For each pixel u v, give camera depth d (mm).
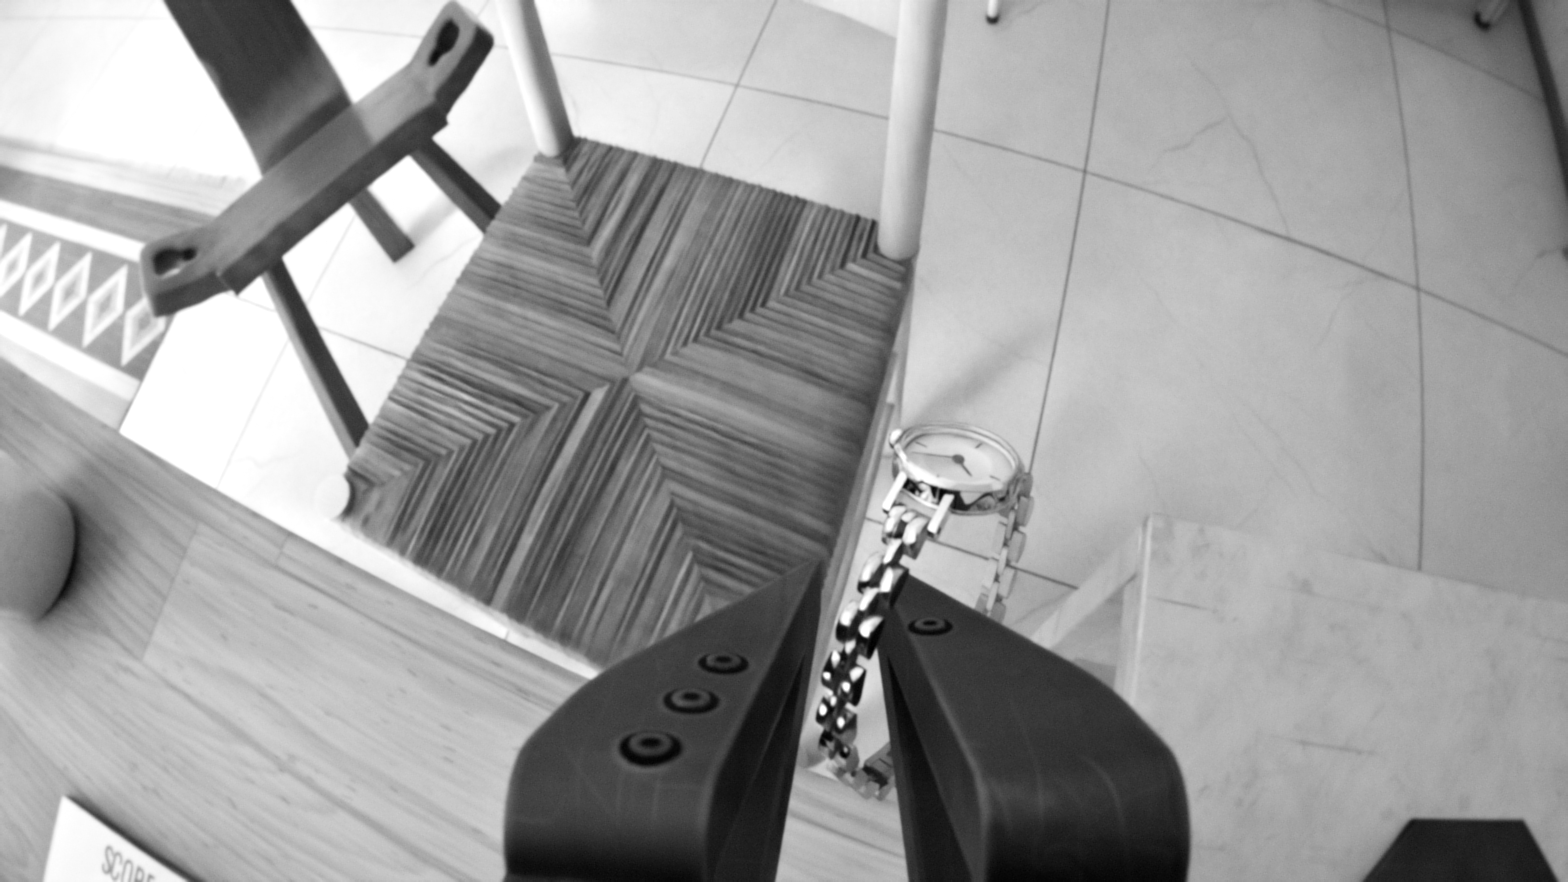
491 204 1032
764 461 614
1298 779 375
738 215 696
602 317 683
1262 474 1013
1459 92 1218
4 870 262
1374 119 1210
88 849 258
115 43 1762
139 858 256
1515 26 1273
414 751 269
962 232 1204
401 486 640
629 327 675
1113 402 1078
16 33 1948
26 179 1609
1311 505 988
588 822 69
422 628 286
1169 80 1278
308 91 917
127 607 303
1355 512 974
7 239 1535
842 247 674
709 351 657
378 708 276
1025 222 1199
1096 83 1288
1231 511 1001
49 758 280
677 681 90
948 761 79
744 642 102
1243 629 409
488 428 652
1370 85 1239
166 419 1260
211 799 269
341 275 1319
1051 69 1308
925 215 1222
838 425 617
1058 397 1090
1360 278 1101
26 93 1779
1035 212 1204
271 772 271
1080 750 69
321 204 851
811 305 654
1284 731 386
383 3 1596
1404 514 962
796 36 1394
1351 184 1165
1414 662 385
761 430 623
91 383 1315
